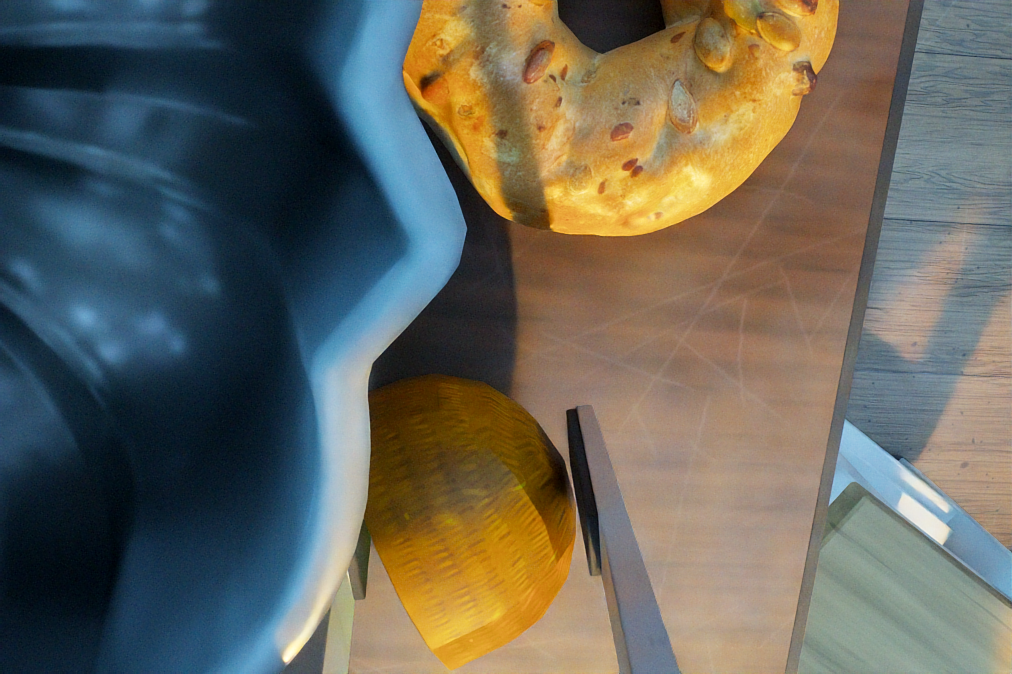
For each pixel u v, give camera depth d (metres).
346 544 0.129
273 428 0.168
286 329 0.174
